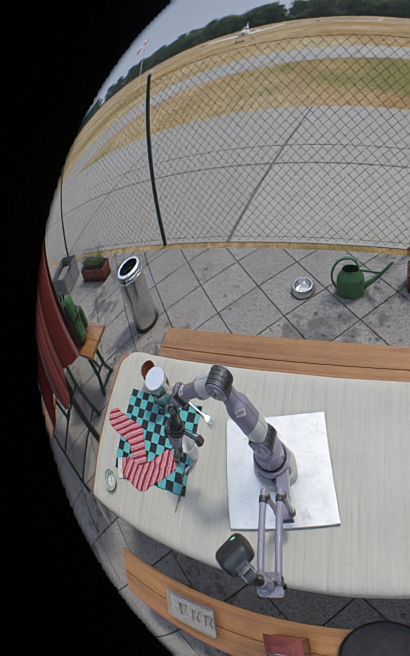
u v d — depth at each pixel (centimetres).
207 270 272.7
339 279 261.6
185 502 91.1
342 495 106.4
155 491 89.1
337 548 94.6
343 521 100.8
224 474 102.1
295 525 95.7
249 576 46.7
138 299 202.2
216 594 123.9
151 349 212.9
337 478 109.8
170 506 87.9
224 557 47.8
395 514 104.8
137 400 109.1
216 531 88.2
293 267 286.2
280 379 128.9
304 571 87.0
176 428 82.6
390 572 91.6
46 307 55.9
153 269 265.5
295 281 268.5
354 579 88.1
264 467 94.1
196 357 162.9
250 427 82.0
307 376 132.3
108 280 247.9
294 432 116.0
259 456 91.0
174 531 82.1
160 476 93.3
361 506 105.0
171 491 91.6
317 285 276.3
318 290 273.0
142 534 127.4
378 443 120.0
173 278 261.6
